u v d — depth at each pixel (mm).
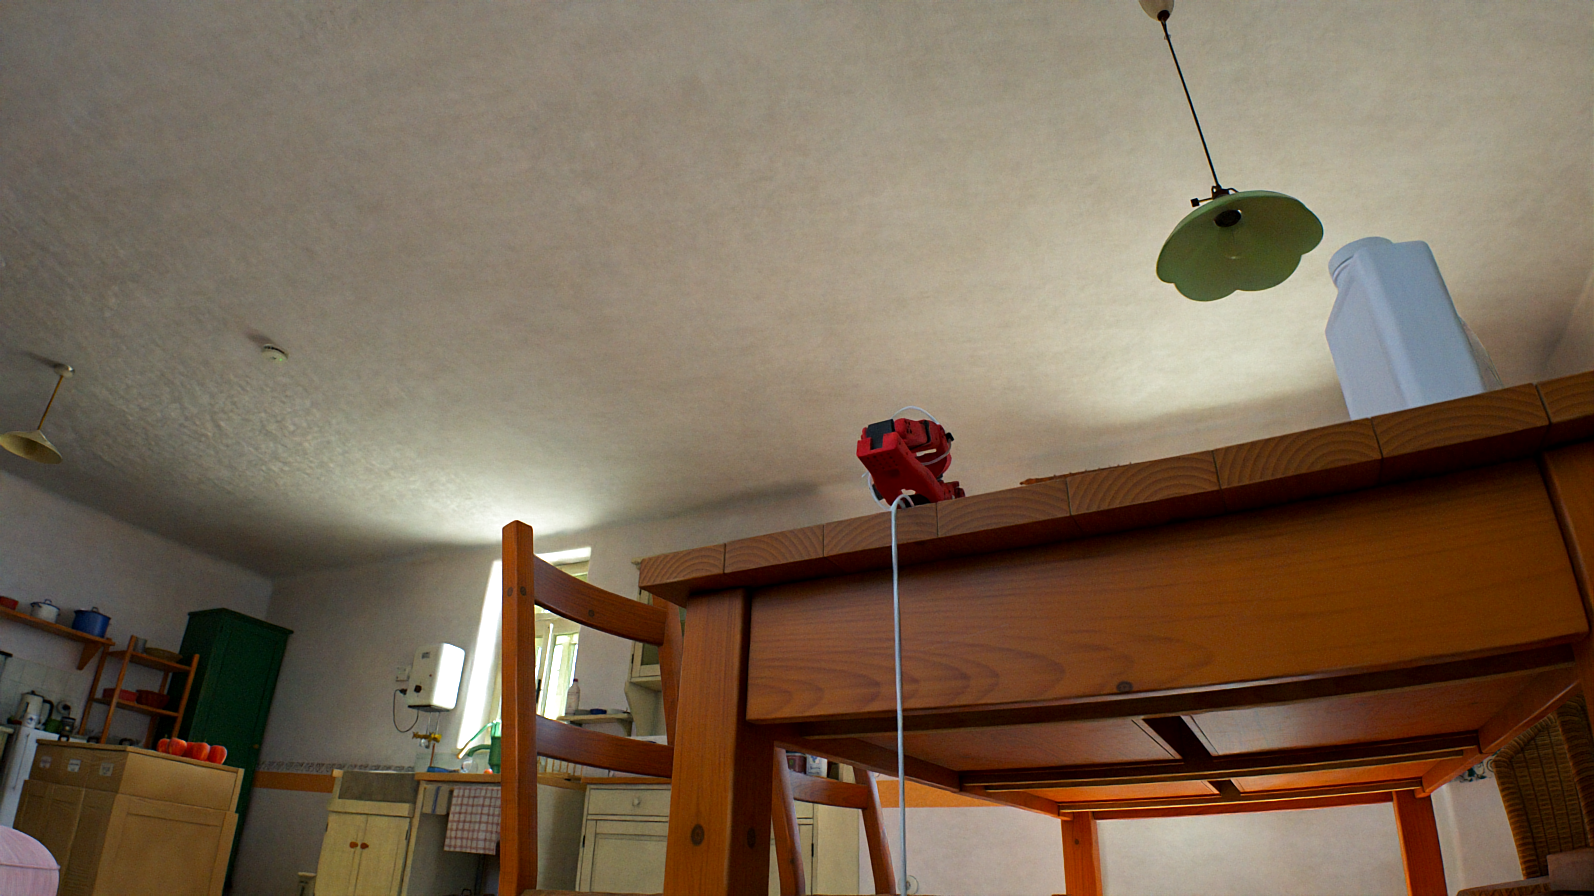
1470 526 511
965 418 3768
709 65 2164
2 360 3586
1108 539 643
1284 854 3079
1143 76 2121
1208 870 3179
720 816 705
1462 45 1916
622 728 4393
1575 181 2257
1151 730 915
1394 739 1000
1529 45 1874
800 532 742
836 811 3496
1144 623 603
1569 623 457
